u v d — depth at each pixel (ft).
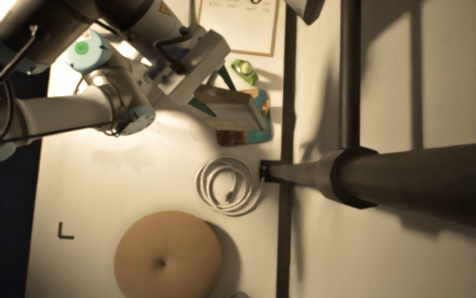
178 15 2.376
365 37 1.005
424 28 0.664
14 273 4.493
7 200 4.603
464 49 0.536
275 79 2.390
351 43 0.621
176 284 2.045
